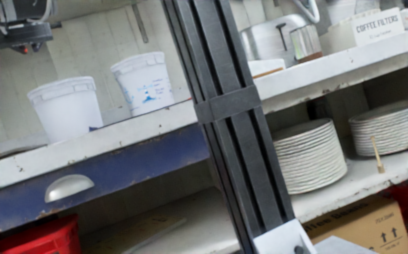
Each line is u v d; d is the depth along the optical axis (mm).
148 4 1417
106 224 1385
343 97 1599
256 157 384
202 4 370
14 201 697
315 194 961
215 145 396
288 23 1160
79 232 1364
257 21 1513
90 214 1372
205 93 371
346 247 626
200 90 385
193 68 384
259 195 383
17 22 582
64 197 716
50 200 694
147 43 1416
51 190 697
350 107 1607
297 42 945
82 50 1365
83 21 1365
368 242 1007
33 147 803
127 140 726
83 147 708
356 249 609
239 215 396
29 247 740
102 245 1097
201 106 393
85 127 991
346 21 929
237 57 381
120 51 1394
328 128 1012
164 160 758
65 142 701
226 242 832
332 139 971
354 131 1147
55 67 1346
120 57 1395
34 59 1329
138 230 1132
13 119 1314
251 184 383
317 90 852
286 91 800
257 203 384
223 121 372
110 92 1387
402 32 863
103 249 1053
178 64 1442
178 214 1209
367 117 1187
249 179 387
